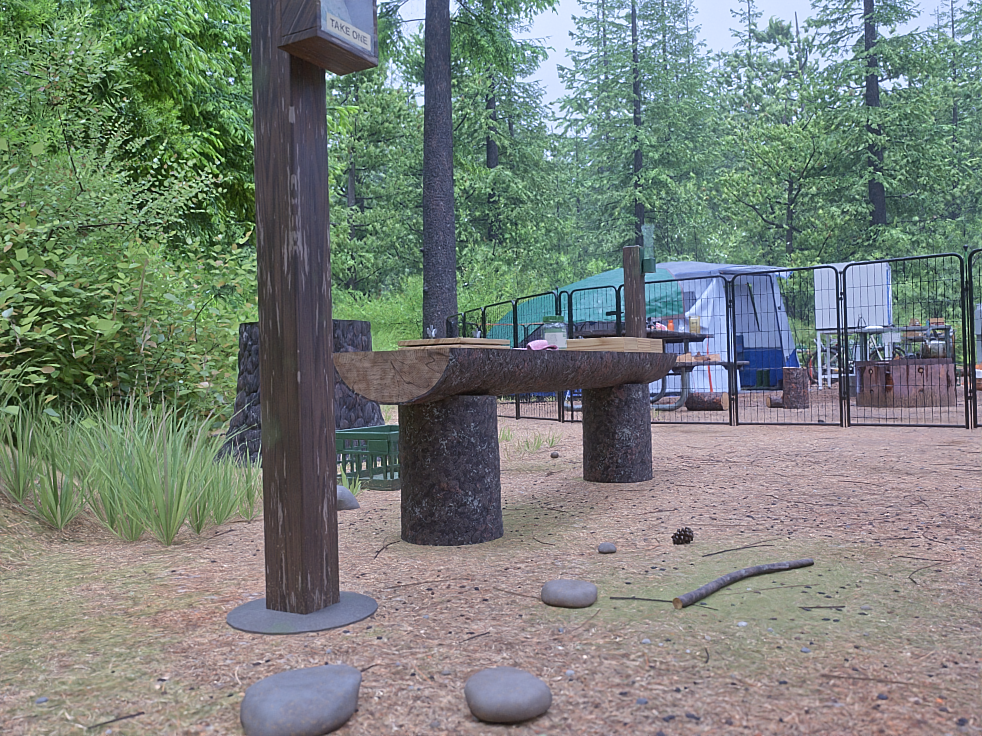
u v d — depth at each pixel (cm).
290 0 131.0
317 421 138.6
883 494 247.0
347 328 386.3
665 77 2716.3
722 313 1214.6
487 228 2554.8
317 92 141.0
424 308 1527.3
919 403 704.4
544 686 96.5
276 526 137.7
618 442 289.5
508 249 2338.9
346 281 2252.9
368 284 2445.8
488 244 2353.2
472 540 192.6
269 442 138.3
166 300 551.4
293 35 130.7
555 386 236.8
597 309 1107.1
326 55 136.3
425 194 1535.9
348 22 140.1
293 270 135.5
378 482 287.5
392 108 2087.7
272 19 137.3
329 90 2297.3
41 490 201.2
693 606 137.3
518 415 689.9
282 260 136.6
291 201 135.6
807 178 2339.8
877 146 2320.8
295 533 135.6
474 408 194.3
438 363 177.1
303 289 136.6
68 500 206.3
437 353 177.2
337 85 2296.6
